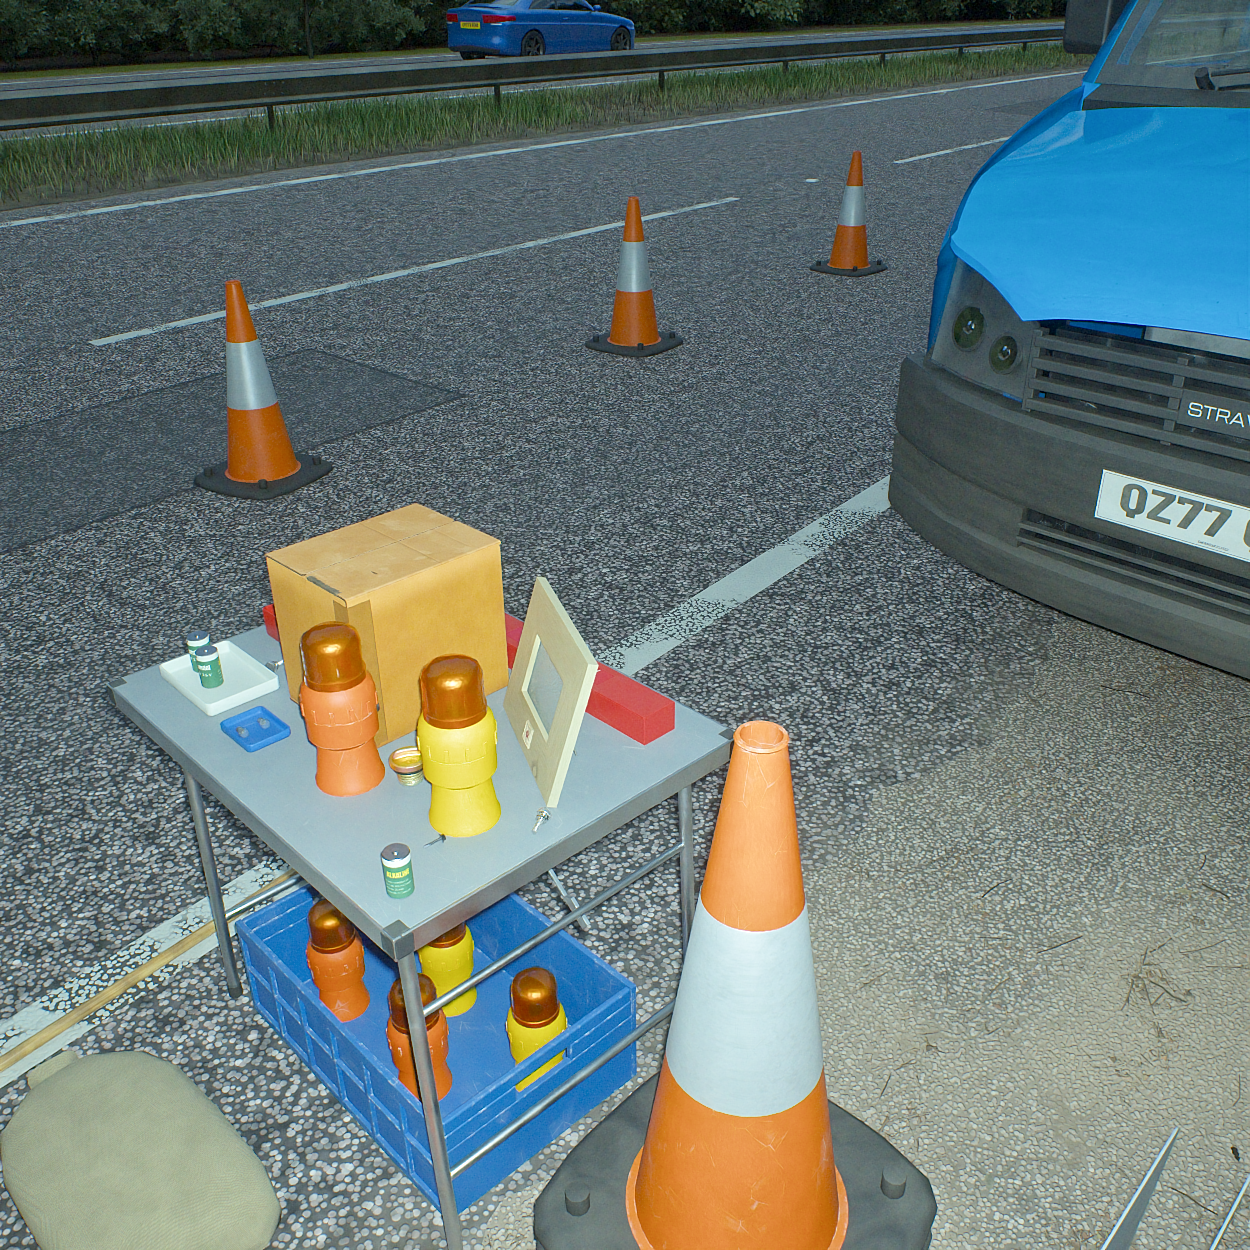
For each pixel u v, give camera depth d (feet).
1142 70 10.385
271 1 81.652
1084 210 8.919
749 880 3.951
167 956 7.346
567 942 6.573
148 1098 6.044
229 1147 5.852
